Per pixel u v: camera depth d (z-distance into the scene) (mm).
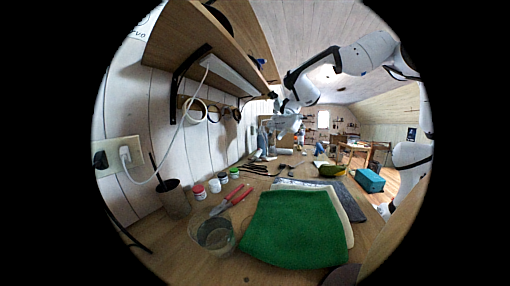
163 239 71
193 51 120
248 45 395
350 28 328
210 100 330
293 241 106
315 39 661
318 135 4199
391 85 759
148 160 138
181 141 241
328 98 2865
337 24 357
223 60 179
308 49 869
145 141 131
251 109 741
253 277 56
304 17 405
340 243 73
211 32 88
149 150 142
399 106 874
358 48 104
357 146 1340
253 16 200
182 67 157
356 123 3322
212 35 95
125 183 72
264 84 357
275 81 933
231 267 68
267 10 380
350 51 124
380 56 75
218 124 411
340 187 253
